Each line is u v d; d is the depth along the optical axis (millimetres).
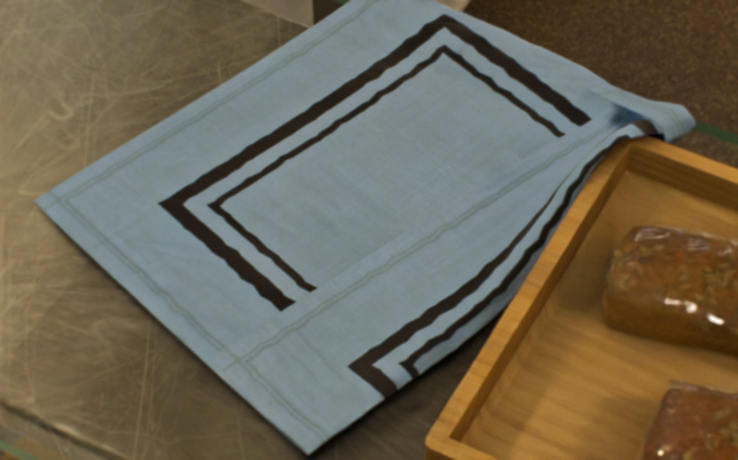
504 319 788
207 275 844
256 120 907
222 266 847
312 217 865
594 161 839
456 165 886
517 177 879
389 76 926
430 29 944
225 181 881
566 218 825
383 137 899
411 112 909
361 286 837
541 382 794
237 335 821
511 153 891
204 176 883
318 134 900
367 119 907
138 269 846
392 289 835
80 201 874
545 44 2741
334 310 828
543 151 890
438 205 870
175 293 837
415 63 932
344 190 876
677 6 2794
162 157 892
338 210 867
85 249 855
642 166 861
